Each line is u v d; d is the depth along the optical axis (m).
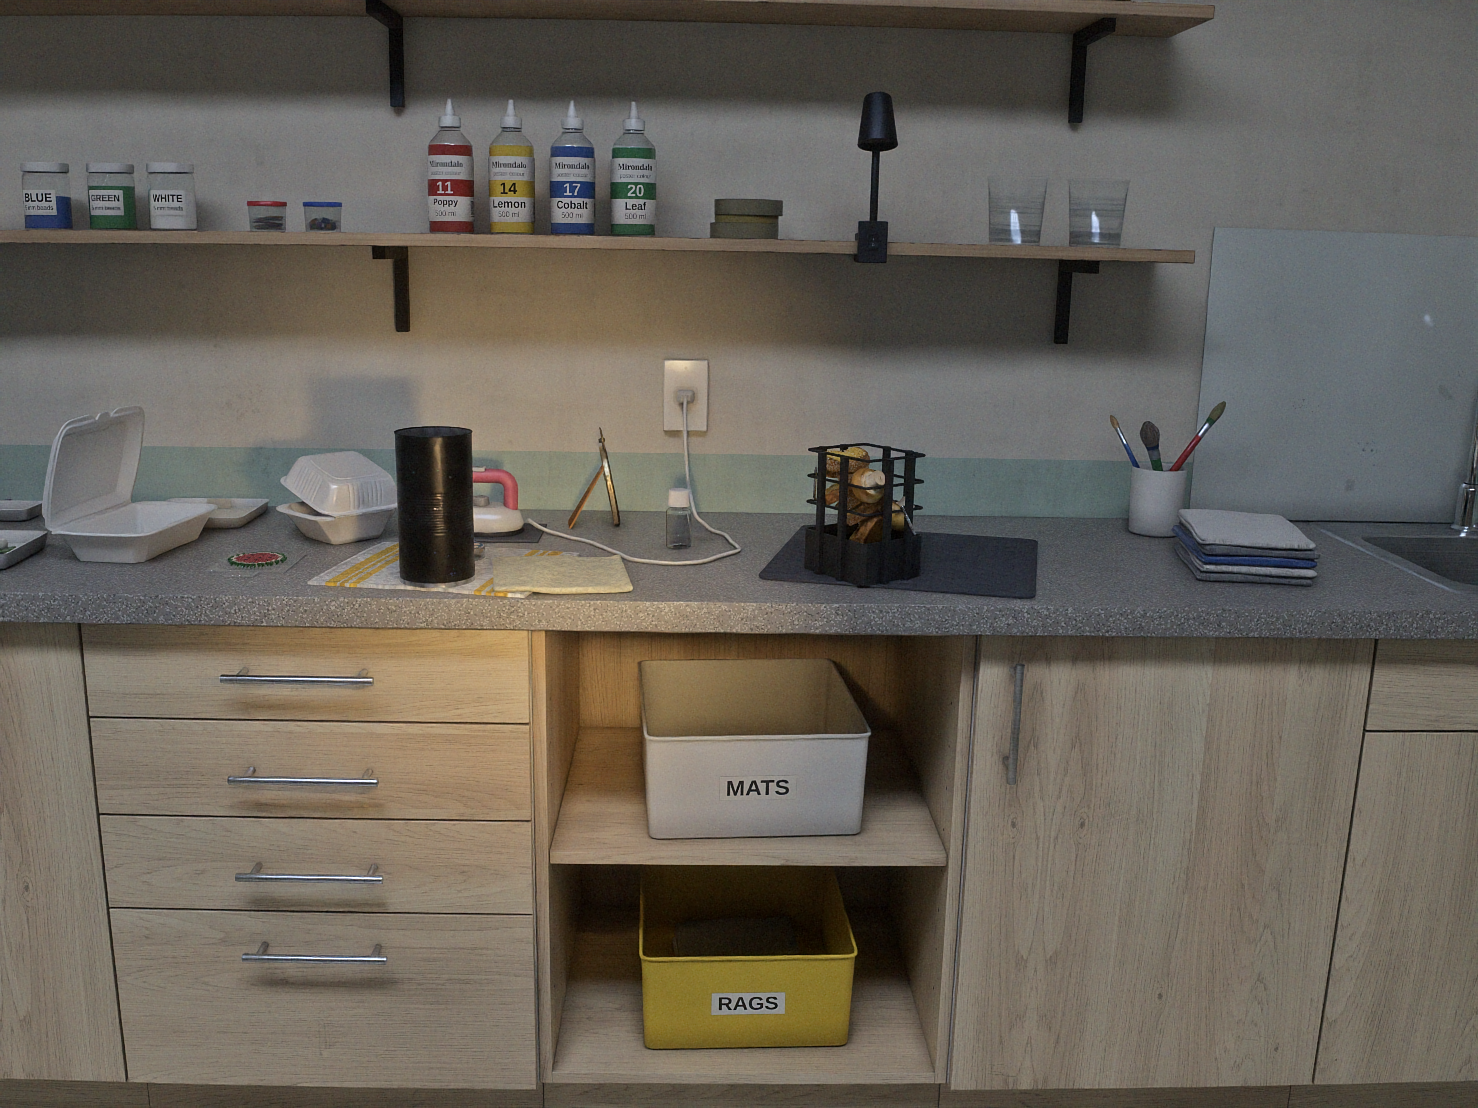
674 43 2.170
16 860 1.852
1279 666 1.835
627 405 2.299
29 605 1.730
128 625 1.781
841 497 1.832
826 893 2.324
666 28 2.164
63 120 2.169
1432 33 2.193
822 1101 2.042
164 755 1.823
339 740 1.824
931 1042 2.018
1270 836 1.892
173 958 1.891
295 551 1.985
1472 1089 2.072
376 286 2.244
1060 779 1.864
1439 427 2.333
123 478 2.063
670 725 2.278
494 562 1.894
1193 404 2.324
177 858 1.857
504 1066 1.942
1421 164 2.241
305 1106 2.023
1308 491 2.352
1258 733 1.857
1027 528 2.255
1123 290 2.277
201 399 2.278
